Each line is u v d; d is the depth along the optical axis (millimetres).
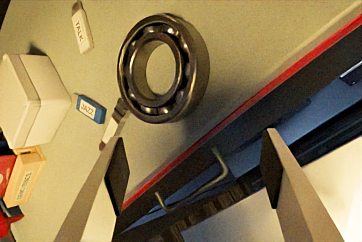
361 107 878
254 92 211
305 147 1032
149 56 238
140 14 232
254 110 312
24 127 306
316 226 89
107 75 276
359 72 676
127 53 238
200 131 238
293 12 166
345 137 939
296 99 353
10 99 298
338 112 843
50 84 306
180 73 207
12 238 547
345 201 281
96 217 105
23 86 280
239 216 360
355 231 283
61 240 91
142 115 242
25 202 458
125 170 142
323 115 873
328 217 91
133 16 237
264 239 349
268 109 335
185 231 419
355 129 912
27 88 283
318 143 1000
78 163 346
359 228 280
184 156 283
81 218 98
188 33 194
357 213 277
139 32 225
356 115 896
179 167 390
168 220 1059
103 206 114
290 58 180
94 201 104
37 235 477
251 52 191
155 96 246
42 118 311
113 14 248
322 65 271
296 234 101
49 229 442
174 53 204
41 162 383
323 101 859
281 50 179
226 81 208
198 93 214
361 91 784
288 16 168
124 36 249
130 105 246
